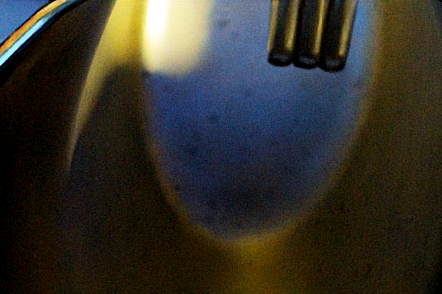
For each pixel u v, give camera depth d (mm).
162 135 214
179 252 214
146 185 212
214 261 218
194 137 214
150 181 214
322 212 215
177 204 219
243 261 219
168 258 210
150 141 214
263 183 218
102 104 185
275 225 221
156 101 212
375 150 203
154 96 211
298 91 210
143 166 212
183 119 213
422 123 174
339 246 204
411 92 185
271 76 209
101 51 174
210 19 205
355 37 205
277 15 85
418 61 179
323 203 216
